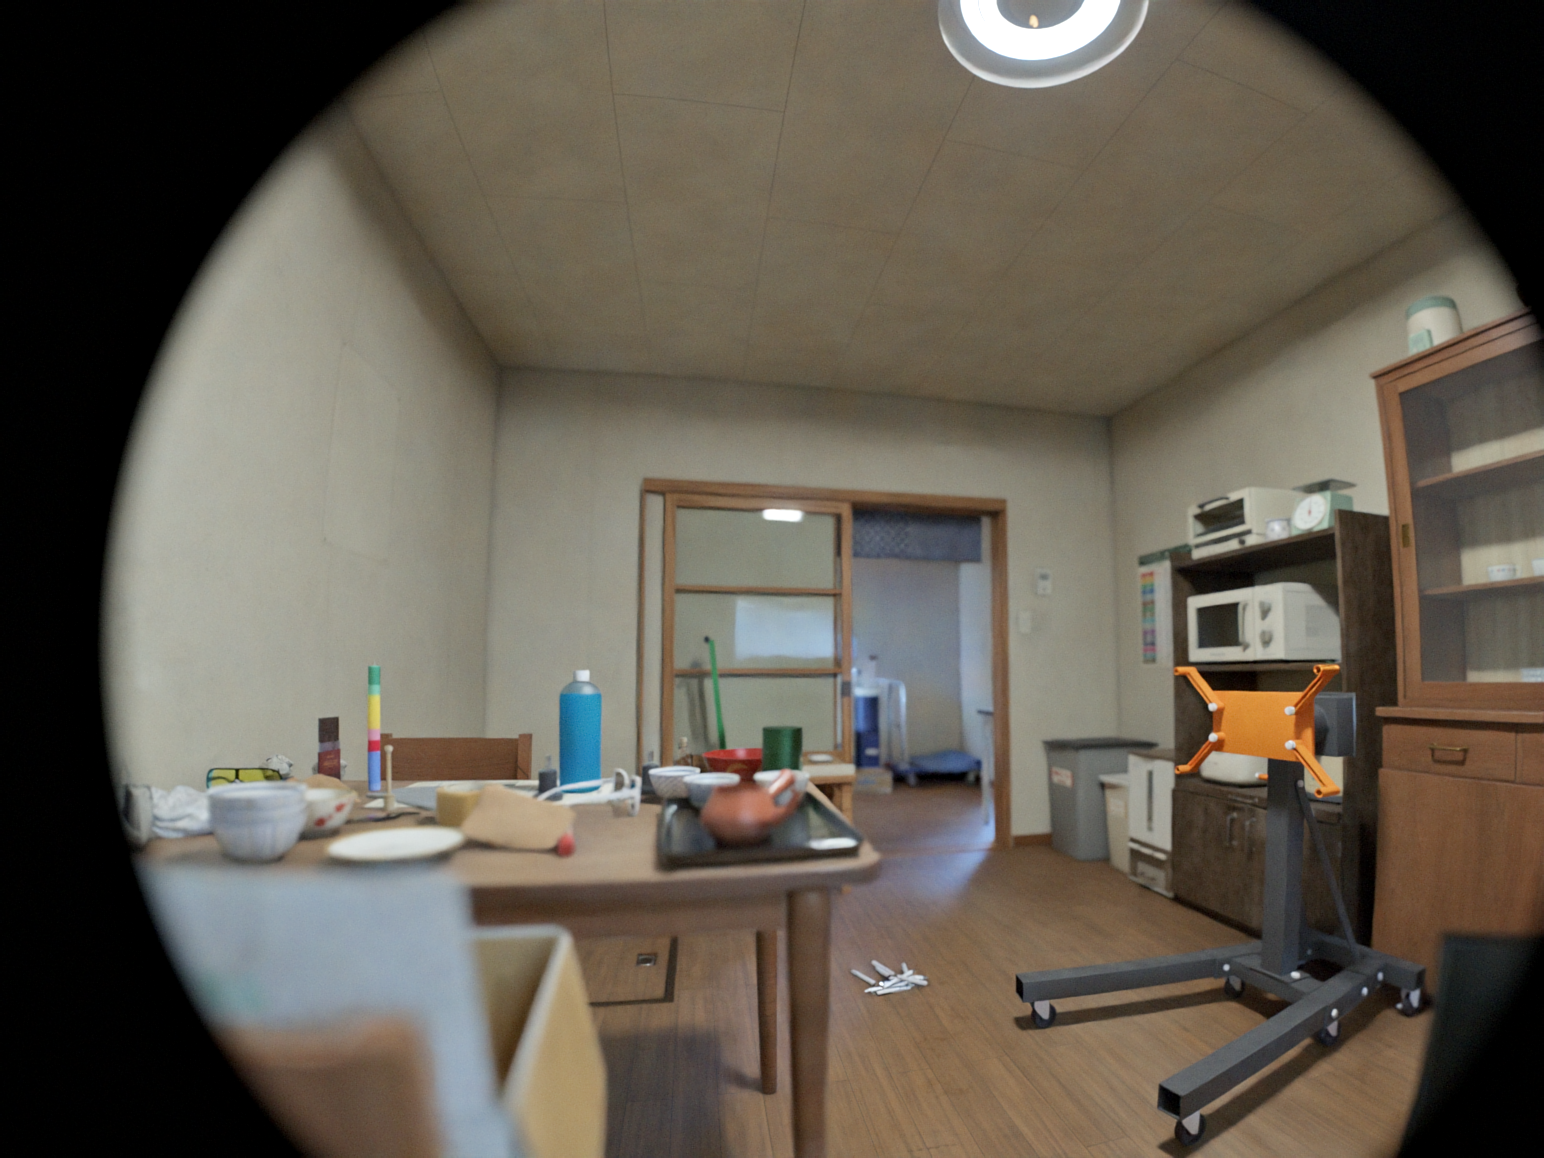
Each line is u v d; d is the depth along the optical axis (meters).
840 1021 1.729
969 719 5.841
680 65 1.452
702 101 1.575
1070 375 3.255
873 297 2.570
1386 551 1.913
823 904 0.832
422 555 2.264
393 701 2.042
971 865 3.191
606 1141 1.208
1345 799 1.833
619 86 1.503
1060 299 2.559
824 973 0.831
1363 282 2.138
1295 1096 1.272
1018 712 3.579
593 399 3.155
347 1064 0.233
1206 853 2.386
